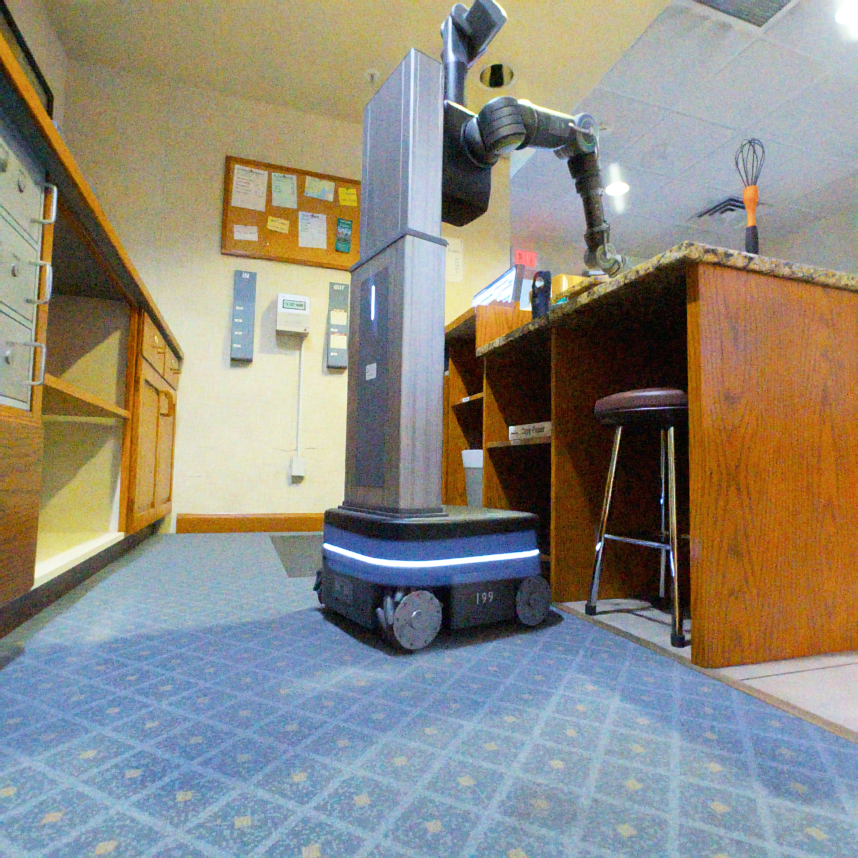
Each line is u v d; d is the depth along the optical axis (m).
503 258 3.256
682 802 0.532
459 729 0.675
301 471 2.754
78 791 0.531
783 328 1.000
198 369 2.660
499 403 1.800
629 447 1.444
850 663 0.943
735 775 0.582
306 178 2.872
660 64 3.007
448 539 0.987
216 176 2.736
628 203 4.567
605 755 0.619
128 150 2.608
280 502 2.755
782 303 1.002
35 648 0.937
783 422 0.986
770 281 0.995
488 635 1.070
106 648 0.945
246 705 0.731
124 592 1.363
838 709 0.754
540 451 1.841
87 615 1.149
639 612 1.268
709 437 0.926
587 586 1.378
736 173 4.075
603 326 1.372
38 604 1.153
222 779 0.556
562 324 1.363
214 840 0.465
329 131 2.943
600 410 1.199
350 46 2.444
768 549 0.957
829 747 0.647
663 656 0.961
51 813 0.496
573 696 0.782
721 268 0.957
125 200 2.592
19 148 0.850
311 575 1.629
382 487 1.069
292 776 0.564
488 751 0.623
